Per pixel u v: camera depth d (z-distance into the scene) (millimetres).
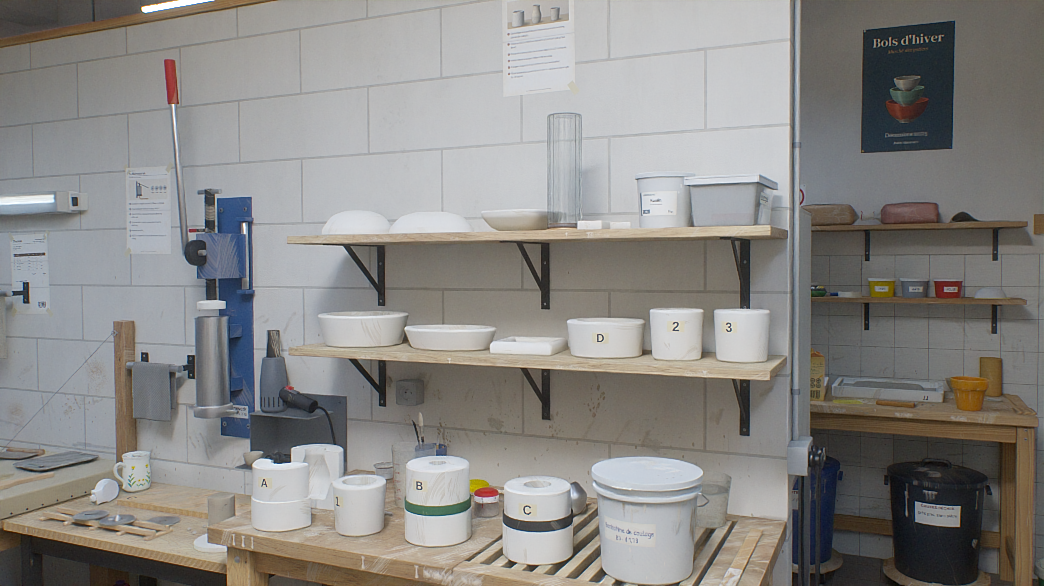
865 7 4045
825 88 4132
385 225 2261
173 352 2818
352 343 2198
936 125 3931
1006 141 3816
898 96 3996
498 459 2316
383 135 2441
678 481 1592
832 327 4149
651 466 1711
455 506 1829
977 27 3850
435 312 2386
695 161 2062
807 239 2579
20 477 2708
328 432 2554
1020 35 3780
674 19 2073
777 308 1992
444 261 2368
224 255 2568
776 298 1992
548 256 2228
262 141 2630
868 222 4069
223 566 2087
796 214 2007
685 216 1890
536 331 2256
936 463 3786
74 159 2991
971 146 3875
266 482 1929
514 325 2283
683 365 1799
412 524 1836
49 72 3032
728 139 2027
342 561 1810
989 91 3838
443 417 2386
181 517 2468
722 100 2030
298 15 2556
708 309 2060
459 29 2325
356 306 2500
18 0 5226
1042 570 3322
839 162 4116
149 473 2767
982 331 3876
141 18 2815
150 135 2831
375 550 1803
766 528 1937
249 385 2670
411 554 1778
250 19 2635
